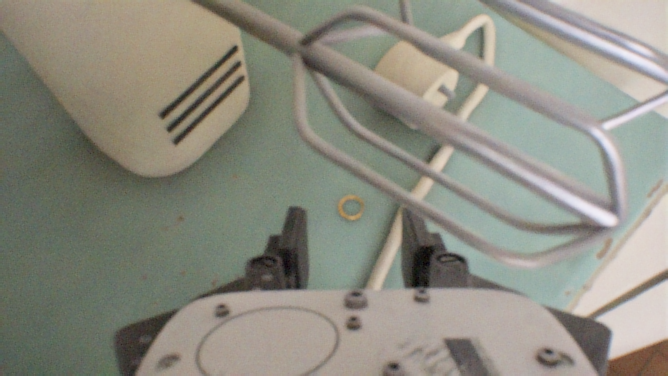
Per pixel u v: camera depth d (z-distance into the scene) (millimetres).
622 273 462
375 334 112
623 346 550
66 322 220
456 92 282
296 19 309
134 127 211
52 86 208
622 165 84
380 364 101
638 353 1067
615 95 281
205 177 255
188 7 189
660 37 303
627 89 341
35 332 218
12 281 228
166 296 225
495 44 299
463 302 127
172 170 246
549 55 295
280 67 290
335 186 253
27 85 283
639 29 310
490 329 114
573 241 93
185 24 192
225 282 228
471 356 104
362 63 292
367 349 106
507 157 99
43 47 172
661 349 1071
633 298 481
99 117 205
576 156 261
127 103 197
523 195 250
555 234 108
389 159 260
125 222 243
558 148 264
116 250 236
